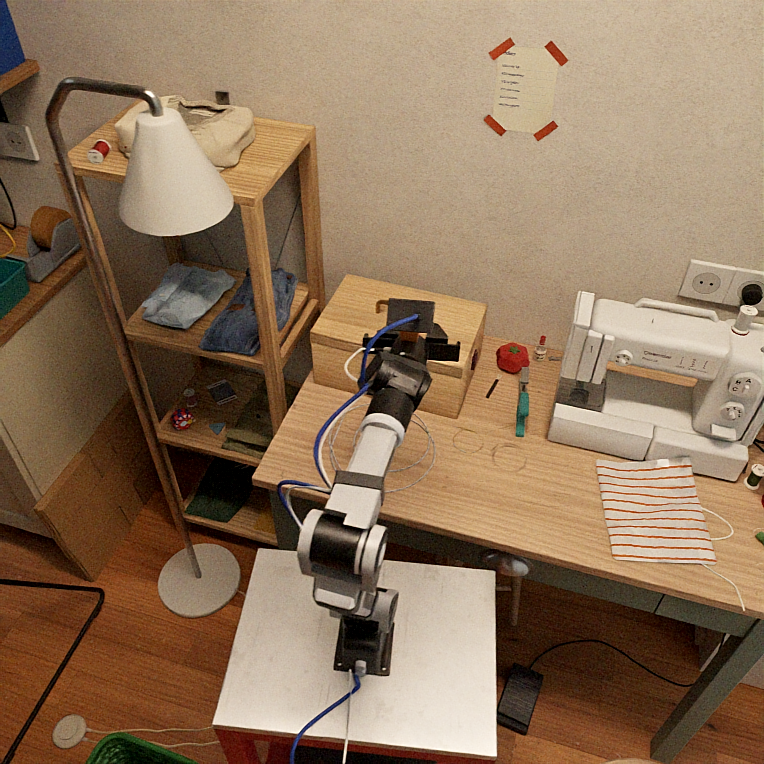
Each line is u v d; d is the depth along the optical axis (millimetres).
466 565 2093
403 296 1536
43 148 1694
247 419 1856
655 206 1347
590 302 1323
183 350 1570
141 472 2191
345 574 838
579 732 1767
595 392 1437
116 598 2007
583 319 1288
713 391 1284
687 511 1310
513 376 1578
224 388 1954
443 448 1429
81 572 2016
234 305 1594
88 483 1970
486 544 1291
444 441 1442
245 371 2013
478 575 1254
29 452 1766
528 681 1806
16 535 2149
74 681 1842
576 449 1431
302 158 1461
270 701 1097
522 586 2047
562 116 1286
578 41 1195
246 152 1353
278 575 1249
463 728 1072
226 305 1663
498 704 1799
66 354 1821
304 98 1410
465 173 1417
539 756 1727
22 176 1774
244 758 1164
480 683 1120
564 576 1331
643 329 1270
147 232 1072
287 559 1272
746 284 1387
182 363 2087
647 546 1266
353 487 844
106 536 2067
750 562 1253
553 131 1309
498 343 1655
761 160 1236
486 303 1616
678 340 1253
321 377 1534
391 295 1538
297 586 1235
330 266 1678
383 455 881
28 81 1577
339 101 1393
